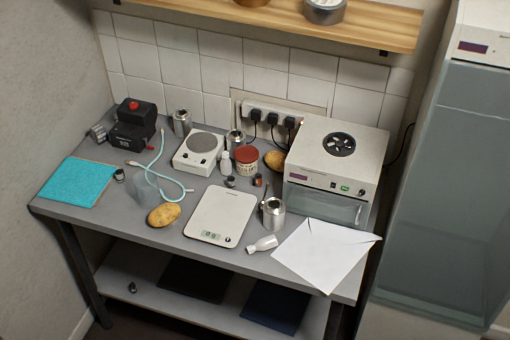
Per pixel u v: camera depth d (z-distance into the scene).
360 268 1.510
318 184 1.528
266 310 2.025
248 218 1.607
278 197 1.692
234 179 1.685
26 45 1.498
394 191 1.831
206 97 1.831
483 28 0.986
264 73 1.676
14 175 1.587
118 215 1.628
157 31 1.695
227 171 1.739
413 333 1.810
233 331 1.969
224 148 1.834
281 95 1.717
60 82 1.689
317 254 1.540
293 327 1.974
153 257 2.193
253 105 1.750
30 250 1.759
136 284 2.102
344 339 2.276
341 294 1.449
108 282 2.105
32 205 1.651
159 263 2.173
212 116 1.887
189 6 1.358
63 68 1.686
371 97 1.609
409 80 1.525
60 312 2.047
